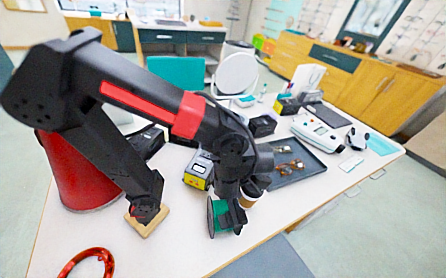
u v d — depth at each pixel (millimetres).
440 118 1718
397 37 2050
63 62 159
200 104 240
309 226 1226
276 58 3440
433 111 2021
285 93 1062
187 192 528
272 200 543
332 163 708
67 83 185
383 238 1225
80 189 411
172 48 2634
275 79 3427
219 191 353
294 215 514
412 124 2197
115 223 438
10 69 2003
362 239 1202
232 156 271
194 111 223
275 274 613
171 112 221
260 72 3639
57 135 337
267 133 802
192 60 1207
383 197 1505
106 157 266
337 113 1032
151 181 361
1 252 914
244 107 966
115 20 3090
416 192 1597
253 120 765
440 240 1266
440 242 1255
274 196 555
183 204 498
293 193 573
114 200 475
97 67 178
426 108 2065
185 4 3705
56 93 175
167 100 211
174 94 225
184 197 515
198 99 248
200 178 505
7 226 1006
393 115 2041
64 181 395
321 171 639
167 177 561
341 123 946
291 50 3098
